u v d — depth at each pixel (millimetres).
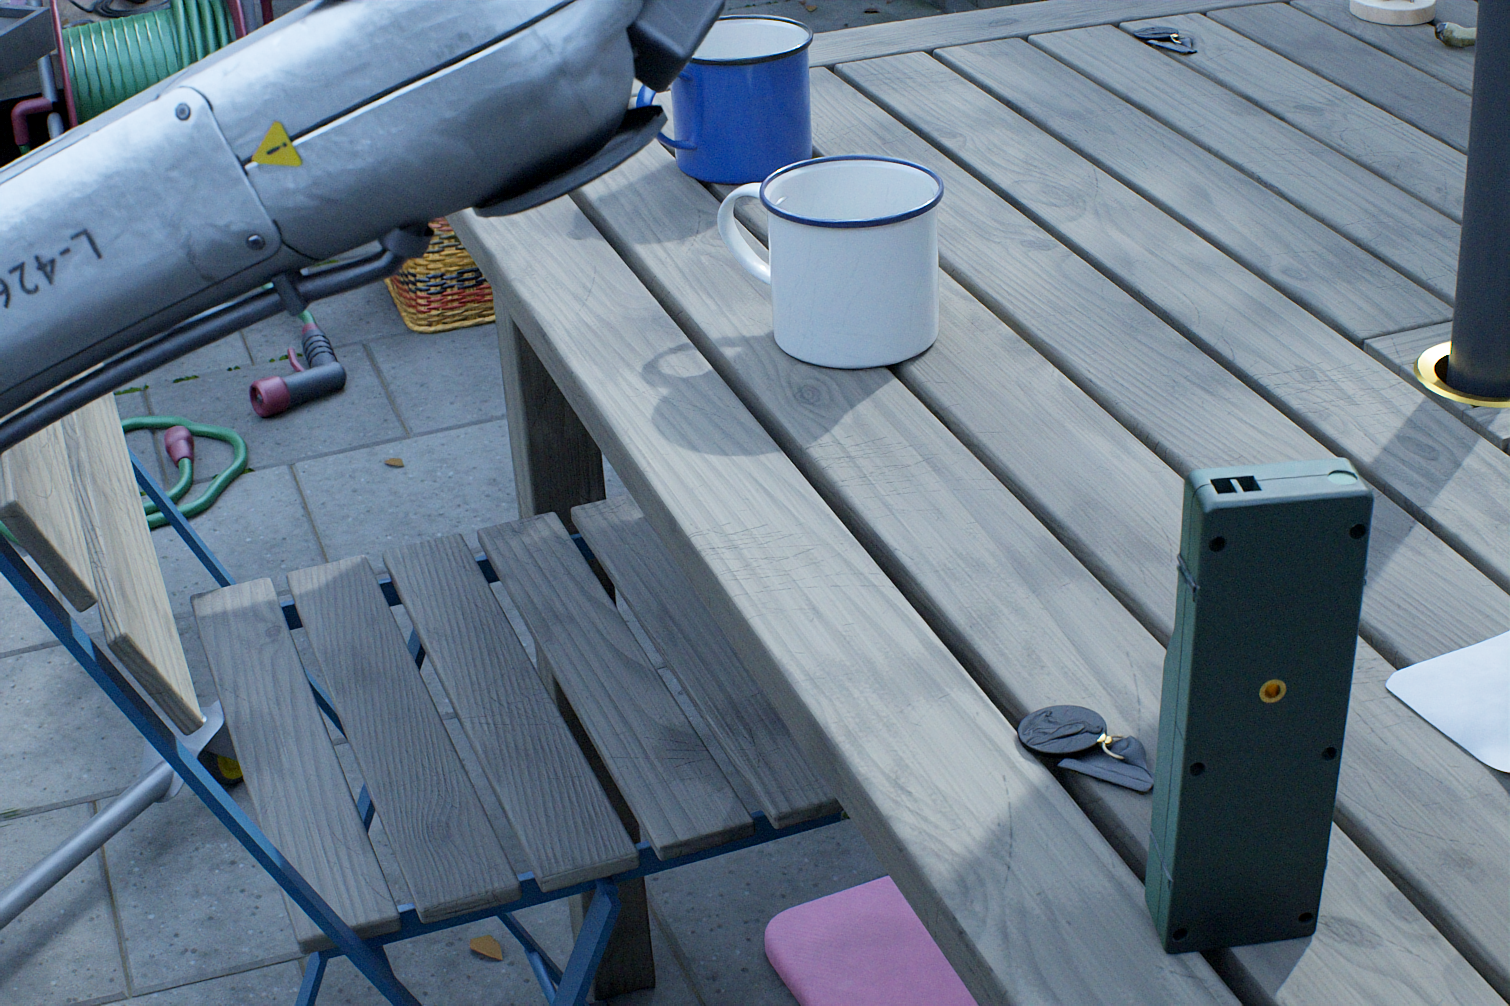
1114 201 1218
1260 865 653
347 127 472
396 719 1263
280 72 468
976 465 955
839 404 1012
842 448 974
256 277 497
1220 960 678
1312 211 1201
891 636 838
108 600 976
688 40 504
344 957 1788
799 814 1174
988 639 834
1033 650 825
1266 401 1011
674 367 1054
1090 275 1129
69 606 2306
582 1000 1170
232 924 1829
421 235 499
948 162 1281
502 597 2283
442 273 2844
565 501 1505
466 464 2547
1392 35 1480
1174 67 1425
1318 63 1426
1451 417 974
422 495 2486
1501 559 864
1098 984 659
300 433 2638
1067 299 1103
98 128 482
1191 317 1079
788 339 1051
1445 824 716
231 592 1397
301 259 495
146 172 479
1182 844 646
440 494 2486
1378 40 1470
